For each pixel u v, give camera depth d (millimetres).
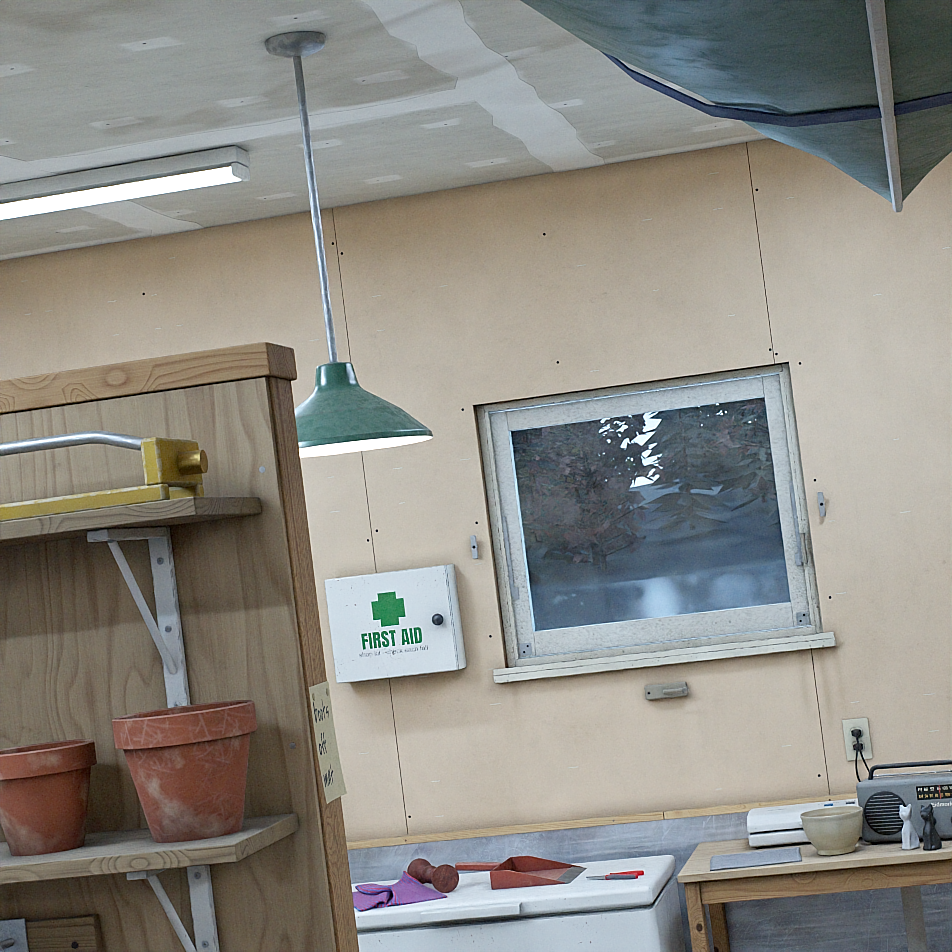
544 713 6241
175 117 4912
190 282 6477
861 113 1838
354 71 4675
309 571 2466
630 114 5526
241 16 4108
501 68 4815
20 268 6590
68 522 2217
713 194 6155
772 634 6153
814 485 6088
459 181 6203
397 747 6336
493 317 6284
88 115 4784
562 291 6243
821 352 6088
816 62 1605
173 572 2417
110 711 2441
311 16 4171
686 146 6087
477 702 6282
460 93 5024
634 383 6233
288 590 2399
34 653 2461
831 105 1804
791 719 6094
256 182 5833
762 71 1620
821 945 6041
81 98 4615
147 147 5198
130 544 2438
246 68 4528
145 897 2430
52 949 2431
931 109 1881
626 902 5536
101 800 2442
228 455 2415
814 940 6045
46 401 2456
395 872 6297
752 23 1451
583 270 6230
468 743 6286
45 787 2279
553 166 6140
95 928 2424
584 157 6056
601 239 6221
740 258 6137
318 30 4285
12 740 2465
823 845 5584
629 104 5397
